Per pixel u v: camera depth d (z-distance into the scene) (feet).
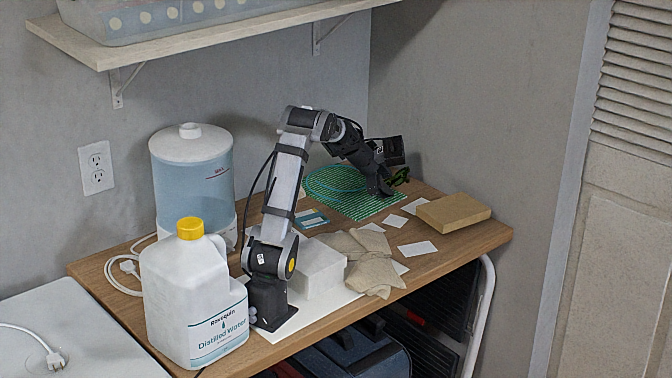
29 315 5.068
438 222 6.143
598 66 5.668
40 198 5.545
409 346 7.435
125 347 4.820
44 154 5.443
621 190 5.989
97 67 4.405
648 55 5.521
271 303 5.200
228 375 4.875
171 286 4.631
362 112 7.303
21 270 5.657
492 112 6.222
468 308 6.854
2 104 5.129
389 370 6.365
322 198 6.728
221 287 4.759
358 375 6.226
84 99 5.483
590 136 6.033
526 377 6.808
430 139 6.828
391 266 5.842
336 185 6.924
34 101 5.259
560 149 5.841
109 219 5.973
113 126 5.705
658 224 5.892
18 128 5.257
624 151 5.866
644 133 5.713
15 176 5.367
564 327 6.822
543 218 6.153
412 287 5.786
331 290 5.633
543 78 5.769
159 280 4.702
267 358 5.045
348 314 5.418
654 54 5.506
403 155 6.288
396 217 6.502
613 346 6.523
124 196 5.983
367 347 6.497
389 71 6.961
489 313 6.917
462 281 6.849
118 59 4.467
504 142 6.221
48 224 5.660
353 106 7.198
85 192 5.738
